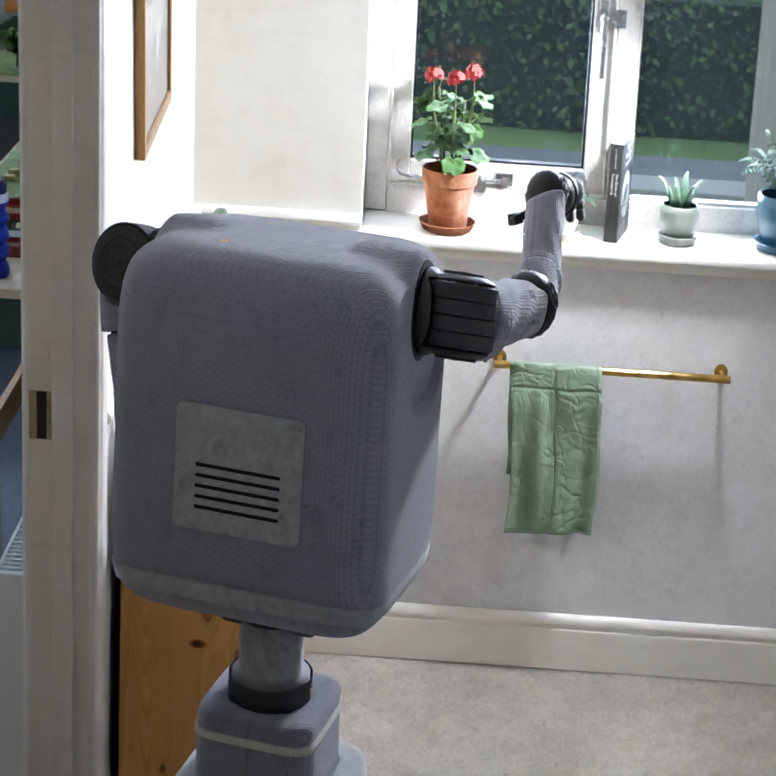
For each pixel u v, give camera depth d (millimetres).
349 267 2686
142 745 3573
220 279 2689
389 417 2681
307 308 2654
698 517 4658
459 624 4728
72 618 3281
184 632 3513
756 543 4671
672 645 4729
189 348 2708
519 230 4563
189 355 2709
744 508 4649
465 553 4696
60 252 3115
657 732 4508
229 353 2692
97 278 2895
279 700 2916
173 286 2704
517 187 4647
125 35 3379
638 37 4531
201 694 3543
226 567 2752
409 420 2760
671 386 4575
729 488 4637
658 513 4658
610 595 4715
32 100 3065
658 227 4645
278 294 2665
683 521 4661
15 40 6106
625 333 4544
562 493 4580
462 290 2744
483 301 2754
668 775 4338
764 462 4618
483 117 4506
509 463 4602
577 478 4576
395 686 4629
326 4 4362
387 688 4618
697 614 4723
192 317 2699
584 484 4584
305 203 4481
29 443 3218
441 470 4642
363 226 4513
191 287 2697
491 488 4651
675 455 4619
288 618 2750
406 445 2761
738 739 4502
